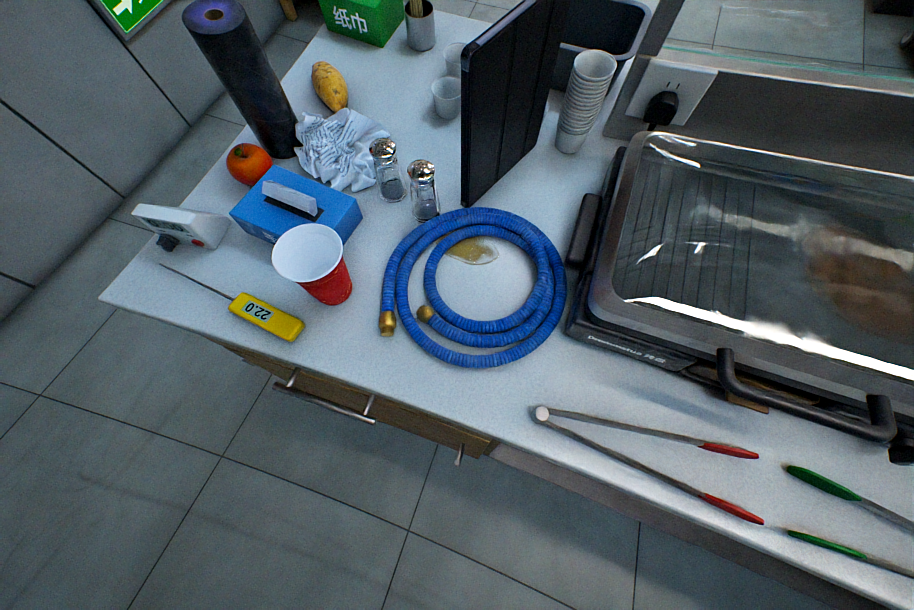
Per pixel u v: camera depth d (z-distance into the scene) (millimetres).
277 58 2093
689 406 512
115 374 1403
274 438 1306
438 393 517
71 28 1421
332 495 1236
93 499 1250
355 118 692
